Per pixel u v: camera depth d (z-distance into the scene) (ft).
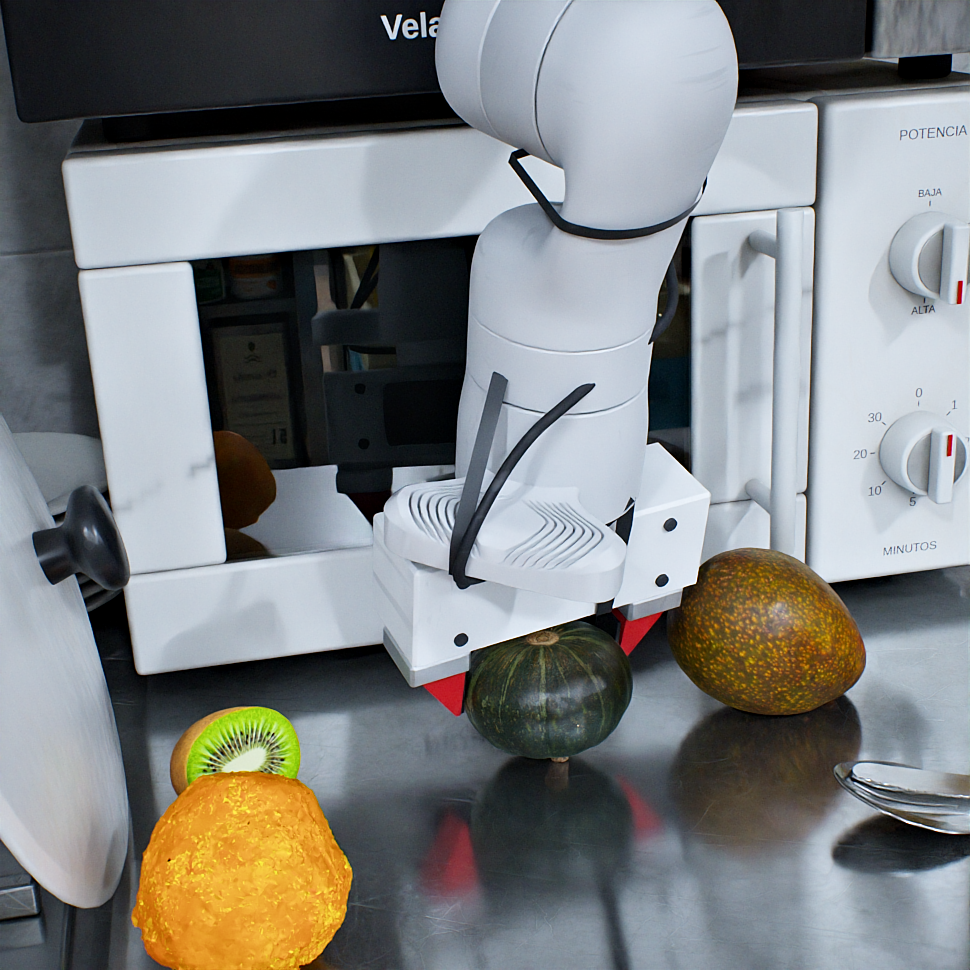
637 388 1.763
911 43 2.165
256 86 1.964
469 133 2.112
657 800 1.989
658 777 2.043
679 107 1.472
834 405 2.370
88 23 1.889
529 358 1.692
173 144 2.135
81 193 2.033
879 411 2.389
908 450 2.342
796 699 2.105
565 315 1.649
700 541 2.020
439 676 1.959
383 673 2.378
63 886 1.593
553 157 1.557
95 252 2.063
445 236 2.157
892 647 2.373
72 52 1.896
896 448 2.363
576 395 1.698
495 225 1.725
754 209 2.237
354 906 1.803
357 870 1.873
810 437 2.408
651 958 1.683
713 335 2.288
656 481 1.994
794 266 2.121
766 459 2.378
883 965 1.652
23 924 1.760
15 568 1.678
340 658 2.437
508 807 1.992
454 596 1.859
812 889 1.788
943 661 2.320
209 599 2.270
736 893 1.789
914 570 2.507
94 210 2.044
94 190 2.035
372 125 2.185
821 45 2.133
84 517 1.758
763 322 2.297
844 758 2.065
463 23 1.562
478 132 2.114
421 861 1.884
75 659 1.808
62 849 1.596
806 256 2.274
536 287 1.635
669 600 2.092
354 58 1.982
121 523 2.202
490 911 1.780
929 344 2.366
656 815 1.956
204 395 2.165
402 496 1.746
